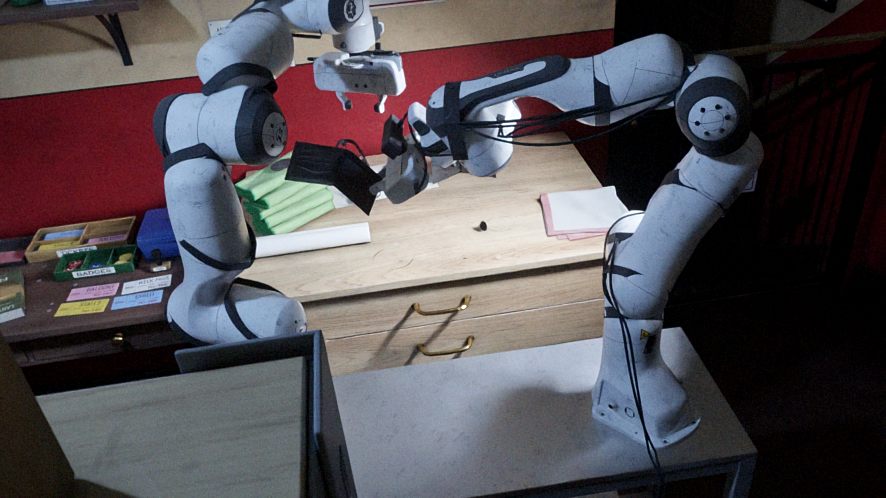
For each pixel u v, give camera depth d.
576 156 2.233
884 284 2.780
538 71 1.191
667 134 4.485
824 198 3.006
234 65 1.146
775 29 3.180
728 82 1.092
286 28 1.250
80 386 2.615
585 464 1.408
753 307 2.985
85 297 1.989
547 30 2.207
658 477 1.375
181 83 2.117
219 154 1.154
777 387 2.610
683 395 1.449
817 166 3.022
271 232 1.938
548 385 1.590
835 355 2.726
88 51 2.031
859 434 2.413
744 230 2.756
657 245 1.260
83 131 2.146
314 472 0.165
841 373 2.647
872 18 2.579
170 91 2.125
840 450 2.364
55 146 2.156
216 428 0.176
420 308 1.822
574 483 1.381
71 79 2.063
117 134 2.166
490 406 1.549
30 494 0.144
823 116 2.935
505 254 1.818
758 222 3.557
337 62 1.574
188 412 0.181
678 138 4.335
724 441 1.433
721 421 1.475
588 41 2.245
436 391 1.596
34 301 1.990
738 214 3.744
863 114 2.697
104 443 0.174
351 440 1.495
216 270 1.186
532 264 1.790
